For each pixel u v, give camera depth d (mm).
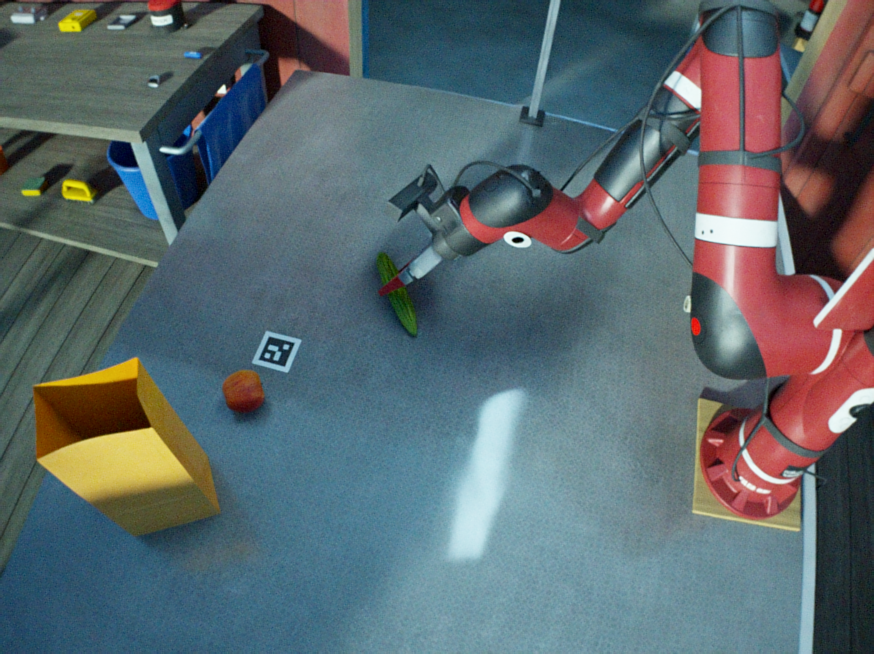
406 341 1070
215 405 978
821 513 1657
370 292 1125
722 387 1052
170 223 1434
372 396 1007
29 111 1203
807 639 794
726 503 907
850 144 1232
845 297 571
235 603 802
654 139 822
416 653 783
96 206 1798
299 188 1269
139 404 737
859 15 1061
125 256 1696
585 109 2702
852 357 655
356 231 1207
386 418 986
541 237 901
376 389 1014
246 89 1410
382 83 1503
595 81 2853
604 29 3202
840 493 1696
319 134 1373
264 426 964
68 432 708
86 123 1167
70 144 1982
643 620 818
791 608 822
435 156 1347
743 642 794
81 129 1175
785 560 869
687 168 1393
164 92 1228
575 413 1010
